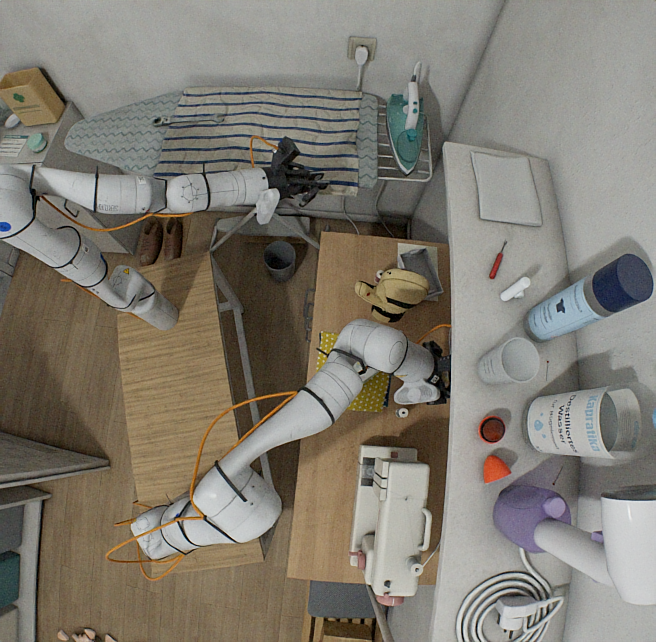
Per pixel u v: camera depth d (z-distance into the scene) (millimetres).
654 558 204
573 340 534
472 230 591
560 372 520
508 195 604
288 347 1809
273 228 1871
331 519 912
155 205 666
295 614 1443
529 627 404
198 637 1406
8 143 1195
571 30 512
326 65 1078
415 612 1059
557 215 599
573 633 381
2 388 1760
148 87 1196
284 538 1552
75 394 1752
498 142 867
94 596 1453
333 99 1110
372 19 899
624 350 420
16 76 1060
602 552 264
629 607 306
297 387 1753
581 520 444
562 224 591
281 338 1822
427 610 962
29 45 968
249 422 1709
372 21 905
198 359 1134
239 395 1746
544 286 561
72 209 1464
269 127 1079
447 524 464
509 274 568
